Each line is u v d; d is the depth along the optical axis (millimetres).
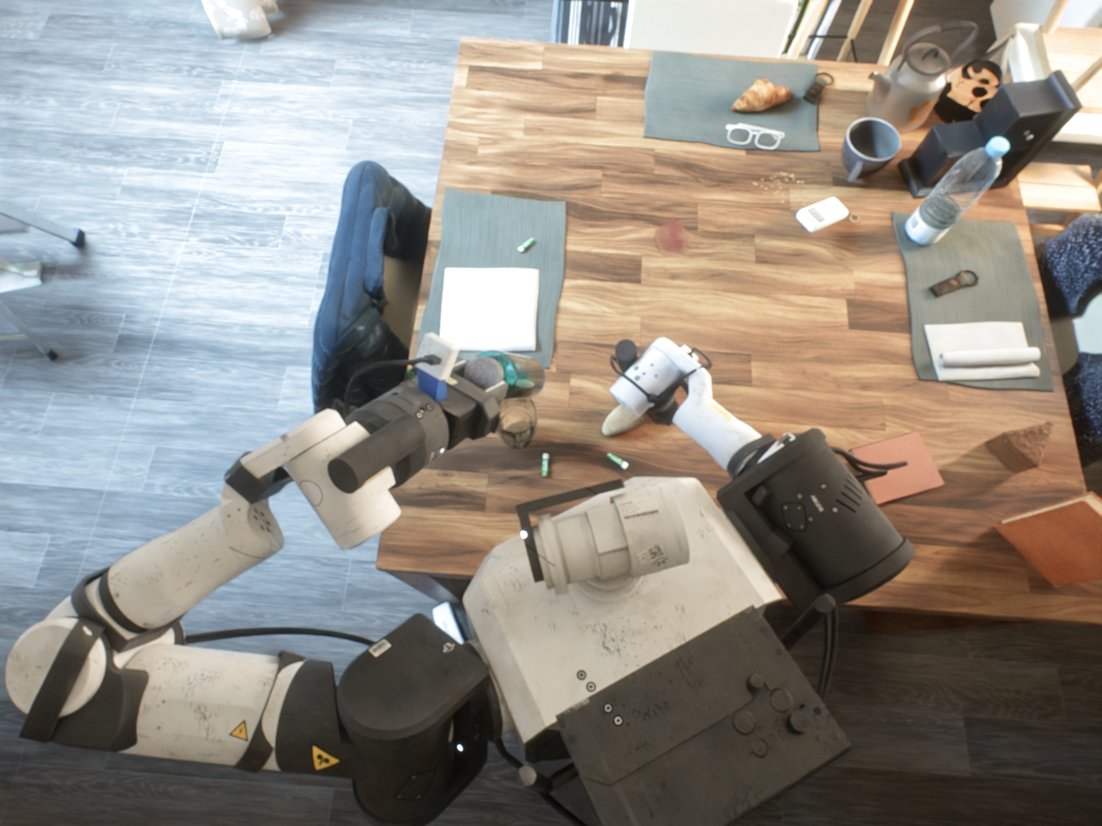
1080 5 2210
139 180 2417
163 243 2324
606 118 1574
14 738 1774
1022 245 1461
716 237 1461
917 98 1471
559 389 1328
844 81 1627
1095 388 1357
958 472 1280
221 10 2518
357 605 1907
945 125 1434
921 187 1492
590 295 1405
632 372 1018
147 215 2364
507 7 2751
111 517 1985
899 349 1371
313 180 2428
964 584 1206
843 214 1455
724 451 947
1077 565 1129
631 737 513
